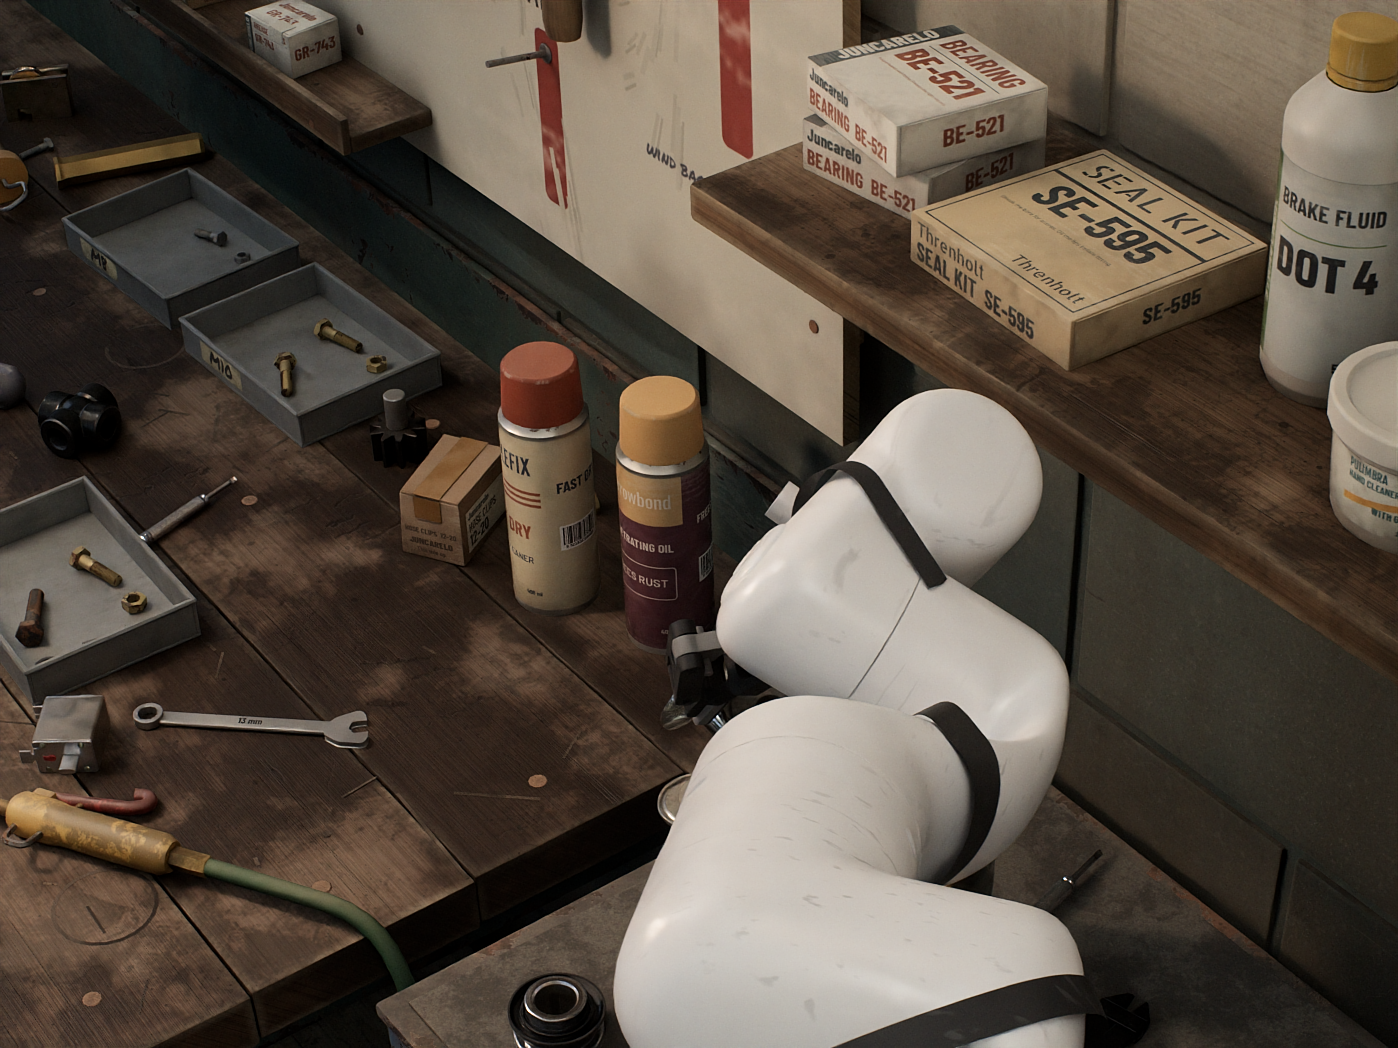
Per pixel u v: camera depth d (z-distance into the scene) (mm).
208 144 2508
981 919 752
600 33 1741
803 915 746
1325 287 1143
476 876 1659
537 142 1879
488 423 2084
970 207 1289
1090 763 1662
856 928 744
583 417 1796
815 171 1380
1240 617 1471
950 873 898
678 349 1900
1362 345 1159
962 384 1239
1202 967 1506
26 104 2556
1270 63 1274
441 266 2160
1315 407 1187
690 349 1885
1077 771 1679
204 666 1842
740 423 1871
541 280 2043
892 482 1008
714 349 1782
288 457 2054
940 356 1246
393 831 1695
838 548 984
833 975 736
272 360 2168
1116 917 1544
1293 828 1504
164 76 2539
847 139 1348
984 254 1250
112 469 2049
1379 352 1112
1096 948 1523
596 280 1965
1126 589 1555
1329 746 1446
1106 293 1217
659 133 1729
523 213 1943
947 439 1019
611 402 1997
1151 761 1603
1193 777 1578
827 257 1310
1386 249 1129
